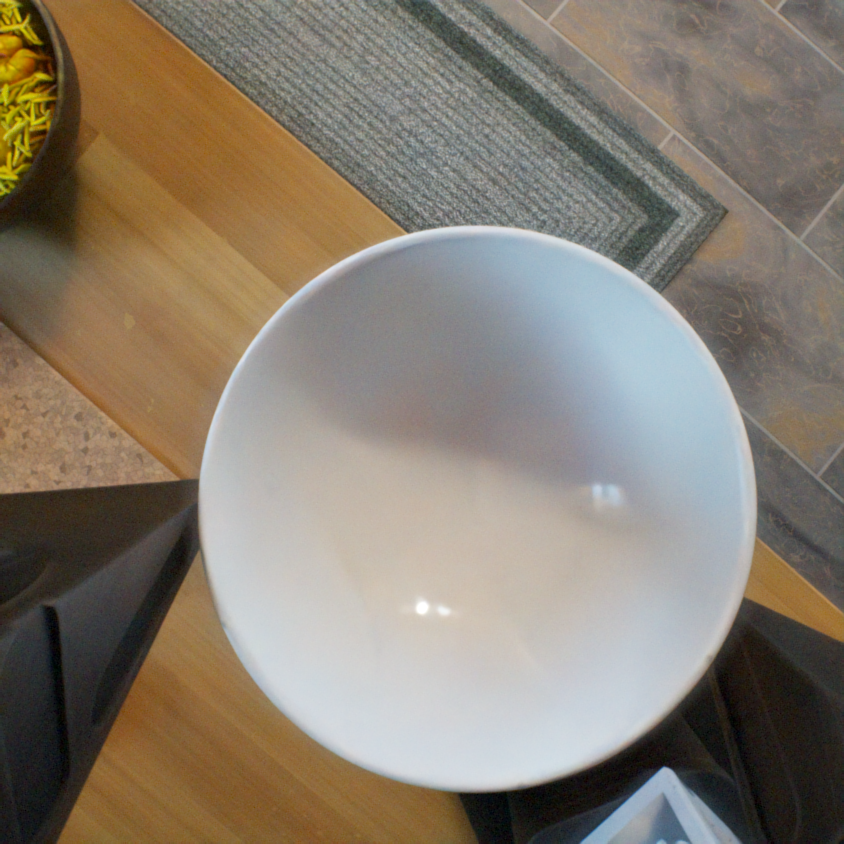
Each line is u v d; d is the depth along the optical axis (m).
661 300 0.091
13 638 0.050
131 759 0.311
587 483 0.111
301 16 1.213
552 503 0.113
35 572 0.063
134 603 0.077
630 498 0.105
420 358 0.112
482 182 1.212
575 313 0.101
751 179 1.215
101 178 0.309
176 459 0.310
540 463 0.114
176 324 0.309
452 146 1.212
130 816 0.311
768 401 1.217
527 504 0.114
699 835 0.194
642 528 0.103
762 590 0.308
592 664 0.096
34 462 0.306
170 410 0.309
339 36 1.213
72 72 0.263
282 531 0.103
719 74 1.214
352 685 0.095
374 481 0.115
